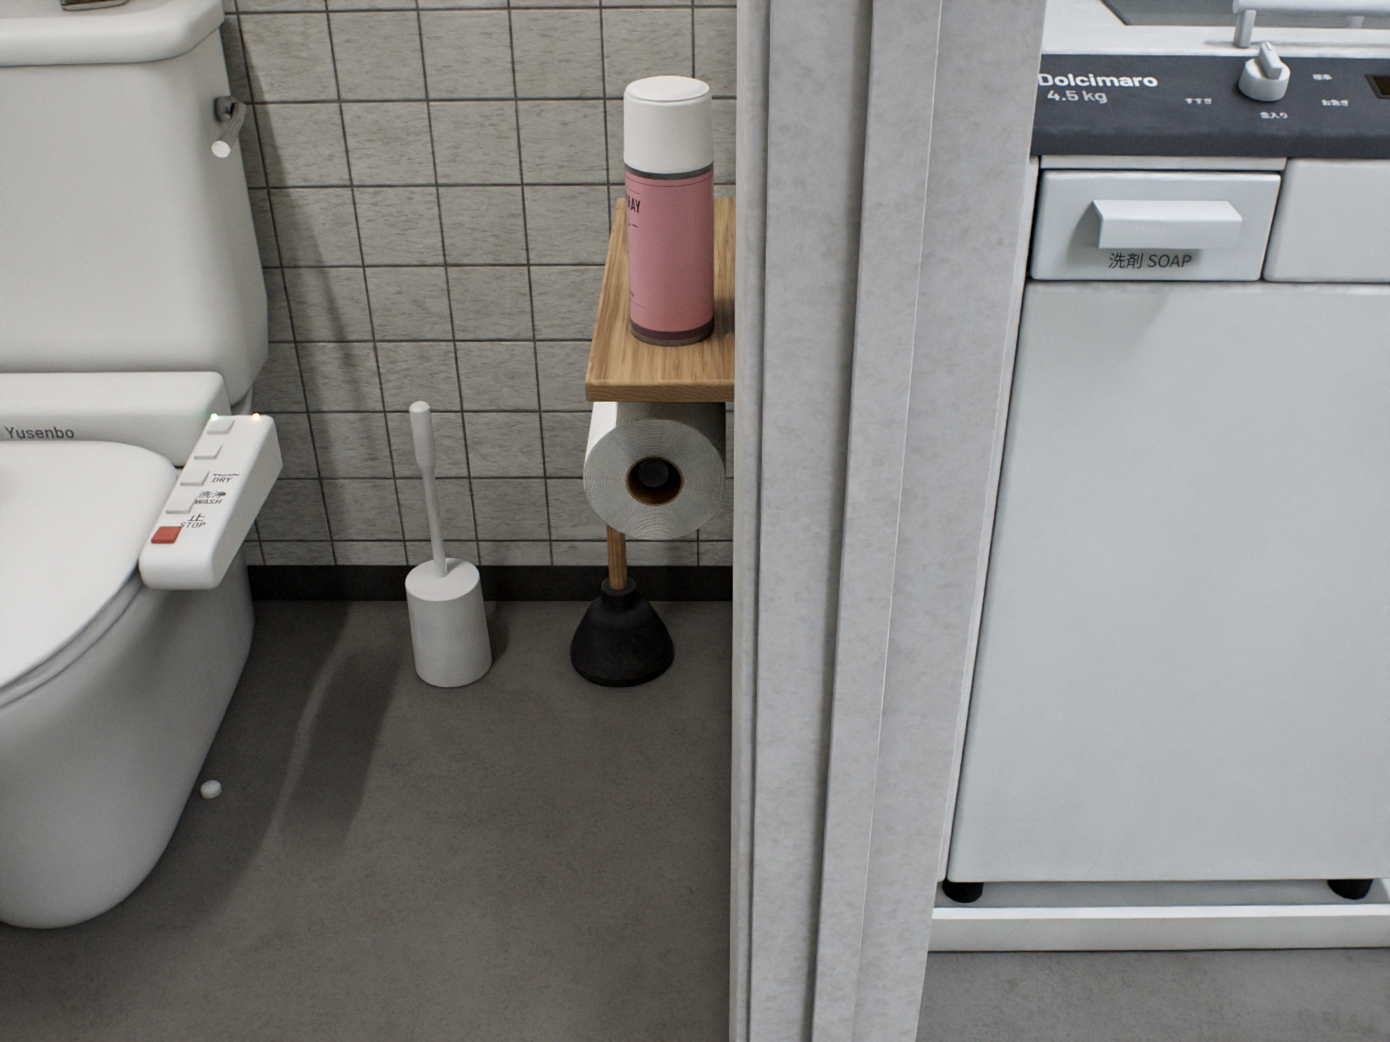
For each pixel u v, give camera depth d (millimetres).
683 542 1878
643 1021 1355
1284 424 1105
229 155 1488
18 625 1173
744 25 613
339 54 1521
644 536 1010
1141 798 1336
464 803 1607
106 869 1440
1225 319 1054
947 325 679
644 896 1488
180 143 1393
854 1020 978
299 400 1764
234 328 1526
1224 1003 1362
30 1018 1356
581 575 1908
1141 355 1073
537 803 1606
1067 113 991
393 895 1491
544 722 1723
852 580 750
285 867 1525
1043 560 1181
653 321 935
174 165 1401
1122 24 1120
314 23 1502
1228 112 991
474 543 1883
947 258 659
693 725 1717
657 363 922
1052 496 1145
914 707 815
